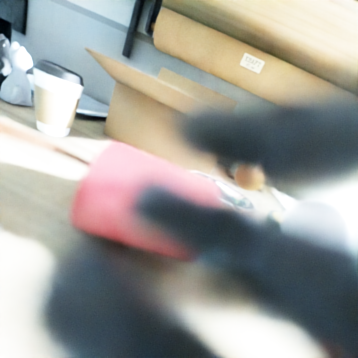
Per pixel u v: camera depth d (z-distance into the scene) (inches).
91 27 24.46
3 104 11.66
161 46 19.08
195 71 23.88
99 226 4.23
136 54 24.55
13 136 4.01
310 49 16.86
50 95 9.24
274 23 15.75
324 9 12.06
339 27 12.89
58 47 26.23
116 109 14.27
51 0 24.23
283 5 13.38
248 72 17.57
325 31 13.89
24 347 2.82
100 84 26.91
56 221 5.30
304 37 15.68
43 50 26.81
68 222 5.46
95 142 12.58
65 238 4.93
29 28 26.08
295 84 16.99
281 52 19.67
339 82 19.92
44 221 5.12
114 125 14.76
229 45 17.06
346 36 13.37
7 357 2.65
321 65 18.48
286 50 18.86
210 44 17.23
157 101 13.45
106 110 21.41
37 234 4.68
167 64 24.24
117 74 11.47
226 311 5.00
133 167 4.42
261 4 14.30
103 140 13.69
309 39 15.62
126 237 4.39
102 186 4.01
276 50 19.74
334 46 14.98
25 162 7.18
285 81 17.08
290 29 15.54
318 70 19.64
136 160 4.62
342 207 26.11
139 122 14.27
